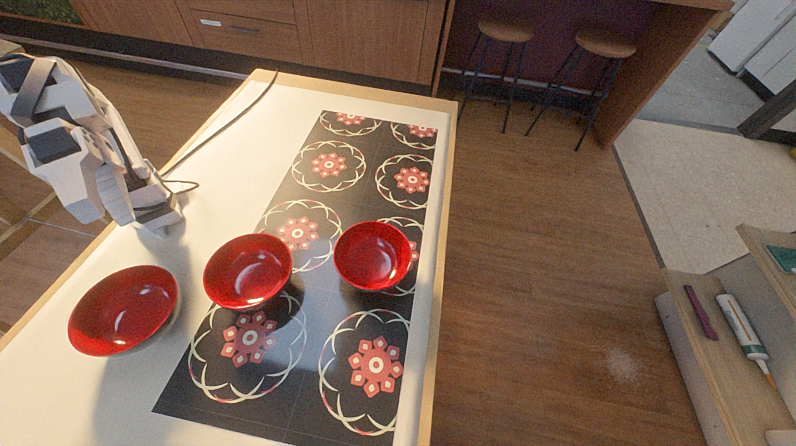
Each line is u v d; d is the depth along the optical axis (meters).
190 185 0.549
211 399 0.355
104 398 0.349
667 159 2.088
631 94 1.904
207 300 0.425
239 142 0.627
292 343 0.398
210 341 0.392
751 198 1.907
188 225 0.497
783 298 0.803
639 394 1.176
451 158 0.644
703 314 1.061
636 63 1.912
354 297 0.442
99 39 2.129
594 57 2.080
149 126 1.919
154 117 1.976
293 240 0.493
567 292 1.420
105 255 0.455
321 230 0.509
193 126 1.949
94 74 2.223
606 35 1.753
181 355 0.381
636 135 2.237
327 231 0.508
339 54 1.870
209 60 2.102
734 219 1.785
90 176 0.258
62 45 2.132
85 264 0.444
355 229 0.459
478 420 1.087
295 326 0.411
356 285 0.395
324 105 0.728
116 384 0.358
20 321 0.392
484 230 1.606
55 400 0.344
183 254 0.465
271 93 0.743
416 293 0.453
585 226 1.672
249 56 2.023
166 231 0.481
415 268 0.478
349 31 1.752
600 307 1.386
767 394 0.927
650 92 1.745
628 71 1.976
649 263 1.552
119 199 0.297
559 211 1.726
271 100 0.725
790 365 0.921
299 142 0.641
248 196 0.543
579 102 2.340
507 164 1.940
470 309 1.336
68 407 0.341
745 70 2.893
